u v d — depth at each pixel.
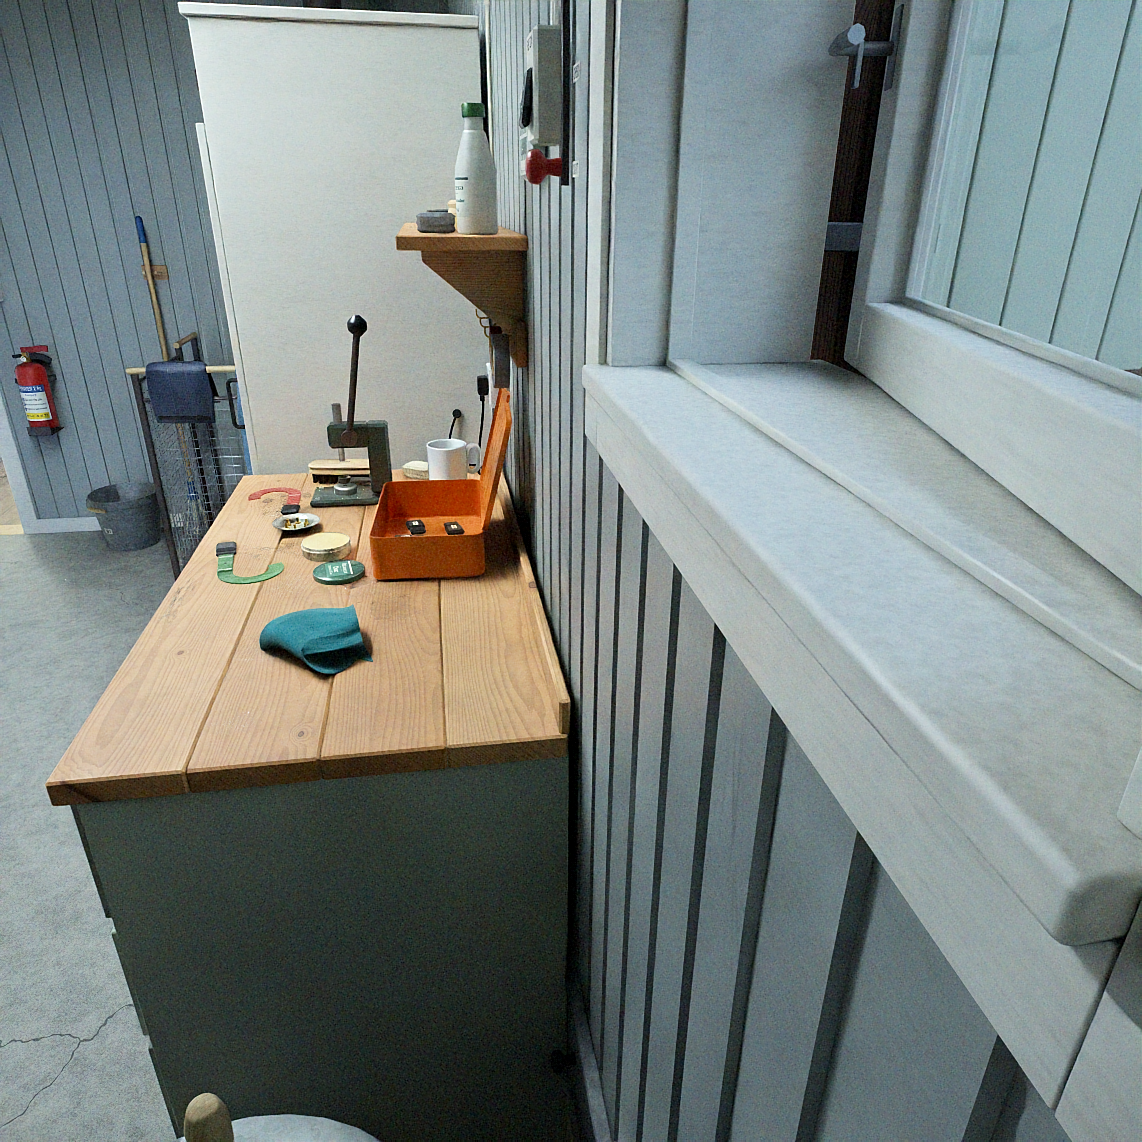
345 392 1.897
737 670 0.430
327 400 1.898
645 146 0.626
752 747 0.415
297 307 1.804
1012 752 0.211
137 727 0.995
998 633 0.269
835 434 0.498
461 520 1.635
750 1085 0.451
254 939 1.053
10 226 3.323
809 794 0.351
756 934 0.447
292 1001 1.110
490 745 0.976
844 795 0.303
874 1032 0.307
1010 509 0.379
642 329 0.683
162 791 0.927
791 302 0.695
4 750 2.342
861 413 0.548
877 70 0.840
